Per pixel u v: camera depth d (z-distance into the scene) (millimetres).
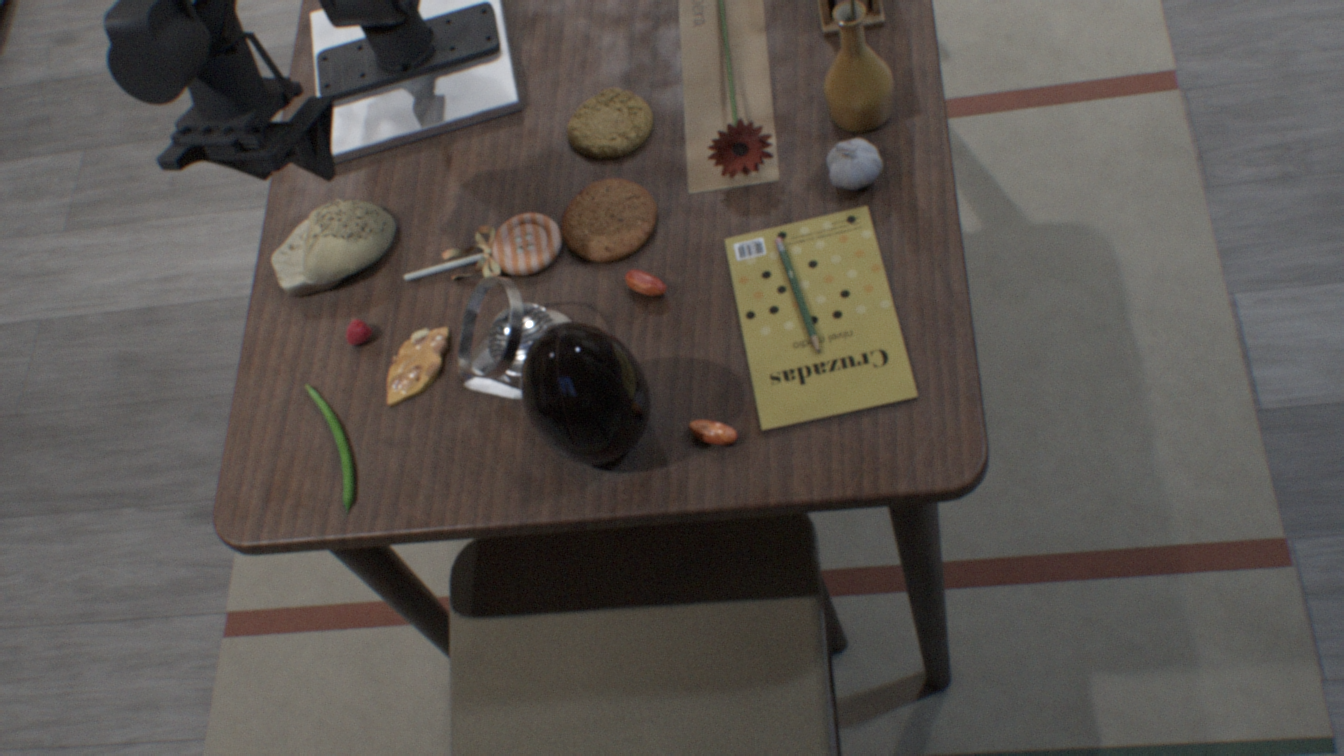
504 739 1397
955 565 1865
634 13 1456
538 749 1384
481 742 1400
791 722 1346
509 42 1465
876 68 1267
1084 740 1723
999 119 2205
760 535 1447
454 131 1427
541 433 1147
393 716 1926
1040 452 1919
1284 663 1719
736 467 1176
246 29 2676
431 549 2040
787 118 1346
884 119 1310
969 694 1779
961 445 1144
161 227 2470
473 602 1477
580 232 1314
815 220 1275
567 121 1403
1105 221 2075
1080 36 2252
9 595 2158
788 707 1353
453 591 1490
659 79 1404
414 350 1296
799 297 1230
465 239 1356
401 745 1903
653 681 1394
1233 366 1922
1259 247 2006
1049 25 2276
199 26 1012
